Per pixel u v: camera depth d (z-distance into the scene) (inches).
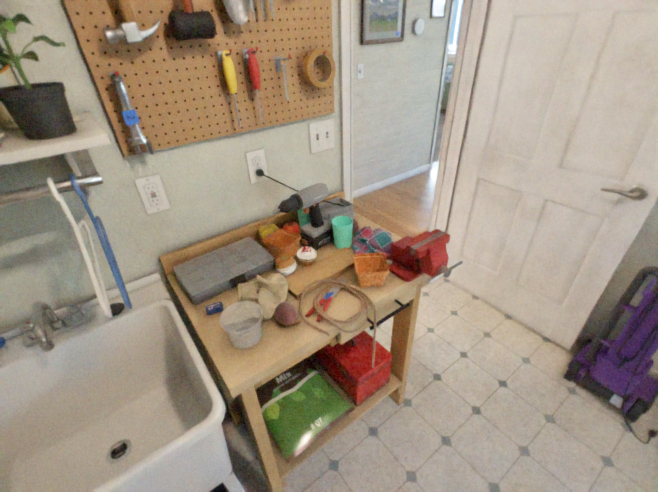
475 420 60.64
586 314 66.02
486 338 75.95
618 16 47.62
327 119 49.40
